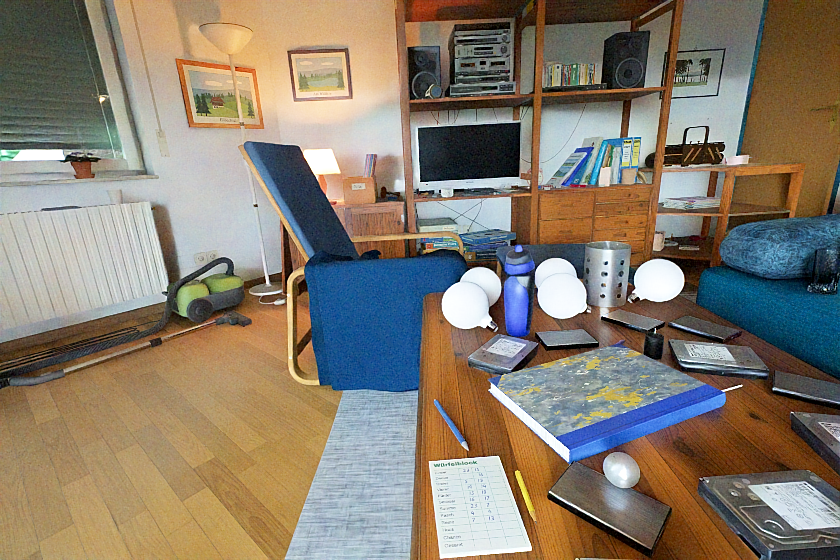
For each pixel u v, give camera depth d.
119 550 1.017
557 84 2.668
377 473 1.204
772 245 1.296
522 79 3.134
